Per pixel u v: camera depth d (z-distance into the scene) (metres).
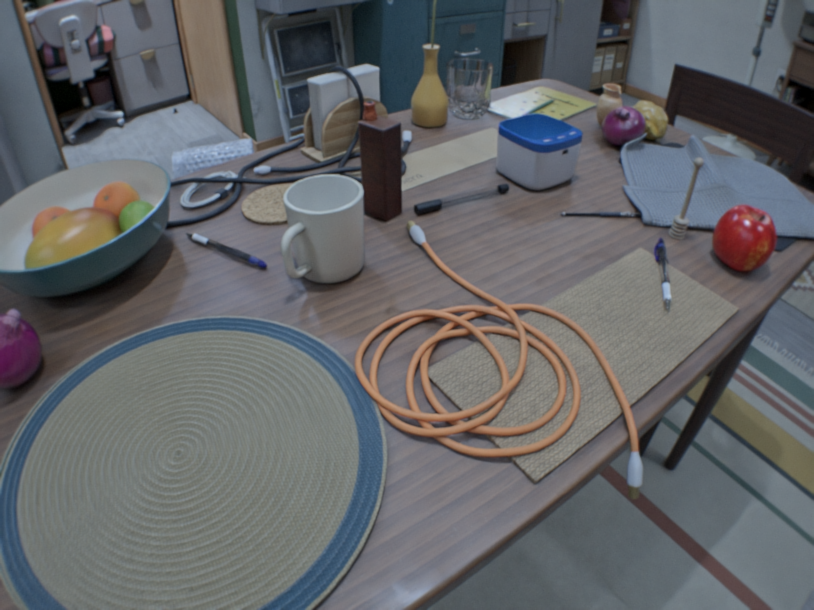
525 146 0.681
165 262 0.597
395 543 0.349
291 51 2.282
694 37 2.770
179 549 0.333
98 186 0.652
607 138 0.835
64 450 0.387
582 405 0.434
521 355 0.467
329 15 2.338
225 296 0.549
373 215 0.665
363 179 0.642
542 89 1.046
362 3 2.281
